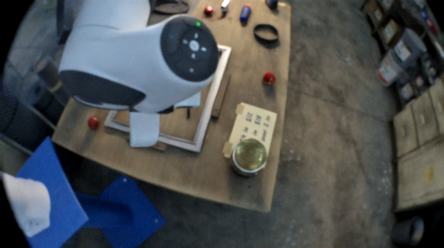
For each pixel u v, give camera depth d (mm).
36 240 364
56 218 419
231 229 1237
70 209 443
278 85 660
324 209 1330
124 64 165
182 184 508
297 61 1875
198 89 207
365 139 1602
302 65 1861
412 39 1266
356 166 1488
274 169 546
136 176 502
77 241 1038
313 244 1217
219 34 735
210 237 1203
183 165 529
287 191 1371
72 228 420
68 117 545
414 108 1298
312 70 1851
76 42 149
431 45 1341
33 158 478
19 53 1711
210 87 632
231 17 788
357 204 1355
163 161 527
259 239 1221
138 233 1145
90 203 708
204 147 554
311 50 1972
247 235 1227
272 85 658
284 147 1504
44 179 460
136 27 191
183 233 1196
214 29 746
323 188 1396
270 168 546
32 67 1541
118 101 189
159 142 539
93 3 154
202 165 534
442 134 902
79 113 555
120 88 181
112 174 1296
